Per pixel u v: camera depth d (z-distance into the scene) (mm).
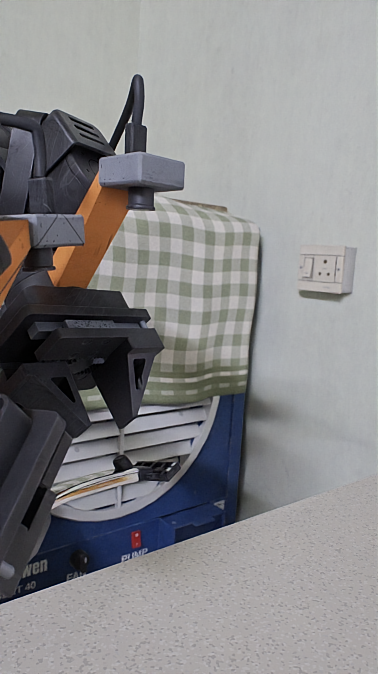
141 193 310
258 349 1208
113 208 337
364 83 980
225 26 1247
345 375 1036
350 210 1013
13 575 228
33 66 1342
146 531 1065
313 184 1075
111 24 1453
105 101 1474
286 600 418
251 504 1245
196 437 1114
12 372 341
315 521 552
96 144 374
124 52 1488
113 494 1010
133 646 359
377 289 977
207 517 1095
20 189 359
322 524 546
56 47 1371
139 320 393
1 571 213
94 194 325
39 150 272
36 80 1352
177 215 994
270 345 1180
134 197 311
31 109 1355
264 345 1194
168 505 1094
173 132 1409
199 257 1028
